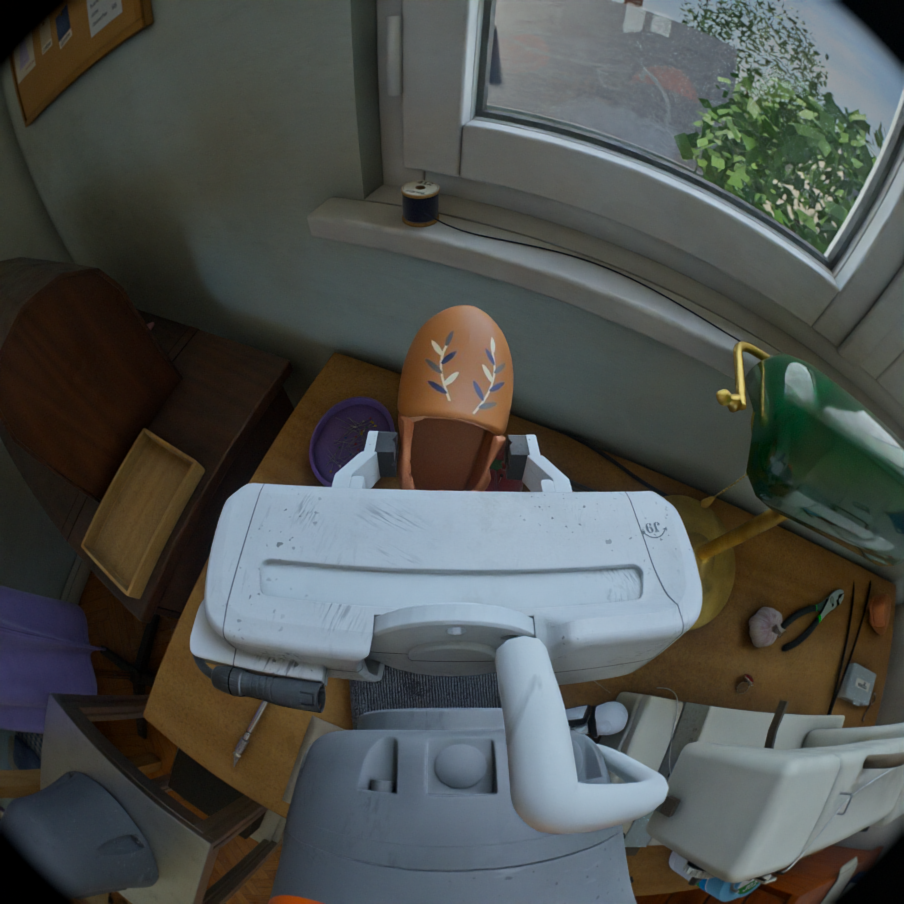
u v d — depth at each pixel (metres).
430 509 0.160
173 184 0.373
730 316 0.292
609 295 0.289
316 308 0.524
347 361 0.572
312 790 0.071
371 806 0.062
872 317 0.189
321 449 0.492
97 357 0.354
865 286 0.181
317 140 0.288
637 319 0.294
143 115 0.262
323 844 0.055
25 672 0.329
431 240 0.311
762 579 0.440
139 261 0.568
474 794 0.067
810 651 0.381
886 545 0.158
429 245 0.315
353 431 0.505
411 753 0.074
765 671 0.377
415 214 0.304
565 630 0.116
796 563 0.449
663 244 0.297
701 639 0.407
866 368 0.235
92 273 0.296
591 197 0.271
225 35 0.173
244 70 0.216
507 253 0.302
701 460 0.466
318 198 0.354
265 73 0.221
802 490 0.174
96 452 0.395
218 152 0.317
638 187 0.245
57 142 0.282
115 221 0.473
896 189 0.097
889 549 0.158
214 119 0.274
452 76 0.214
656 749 0.280
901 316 0.168
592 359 0.414
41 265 0.286
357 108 0.252
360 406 0.522
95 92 0.205
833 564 0.444
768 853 0.077
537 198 0.315
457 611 0.116
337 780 0.071
